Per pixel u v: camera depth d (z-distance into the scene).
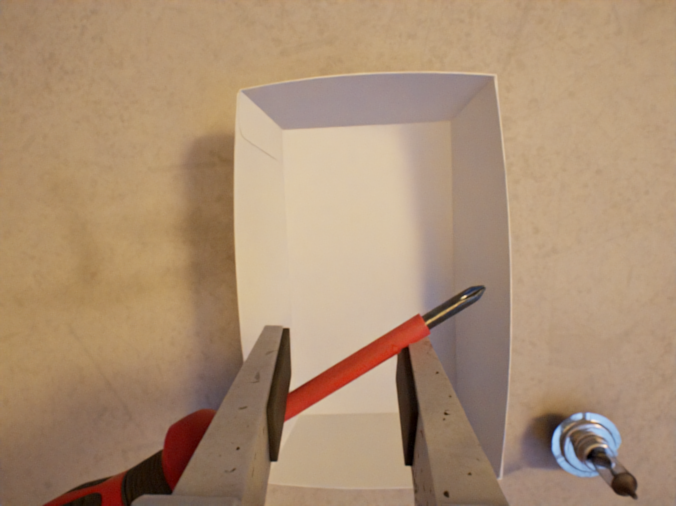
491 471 0.099
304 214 0.269
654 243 0.263
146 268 0.277
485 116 0.224
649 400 0.272
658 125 0.256
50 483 0.294
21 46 0.268
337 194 0.267
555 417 0.275
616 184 0.261
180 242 0.275
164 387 0.284
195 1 0.261
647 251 0.263
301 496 0.287
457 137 0.254
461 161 0.252
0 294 0.283
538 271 0.267
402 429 0.132
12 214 0.278
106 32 0.265
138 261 0.277
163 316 0.280
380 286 0.271
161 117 0.268
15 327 0.285
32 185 0.275
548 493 0.280
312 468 0.244
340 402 0.279
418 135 0.262
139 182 0.272
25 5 0.265
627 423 0.274
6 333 0.285
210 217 0.273
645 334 0.268
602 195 0.261
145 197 0.273
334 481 0.237
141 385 0.285
